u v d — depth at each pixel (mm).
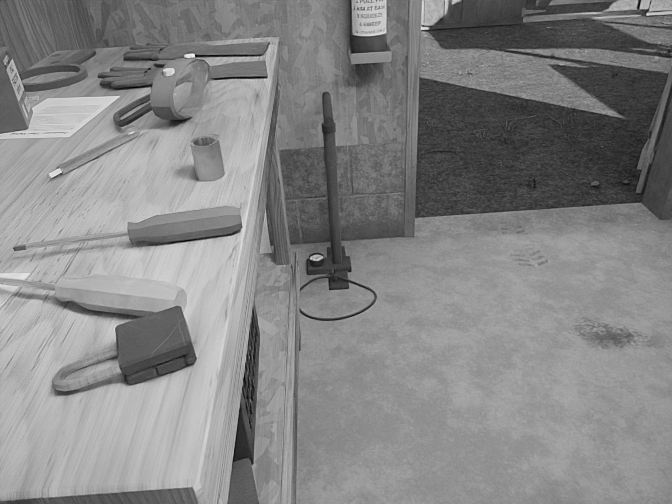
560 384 1463
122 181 615
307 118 1843
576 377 1480
